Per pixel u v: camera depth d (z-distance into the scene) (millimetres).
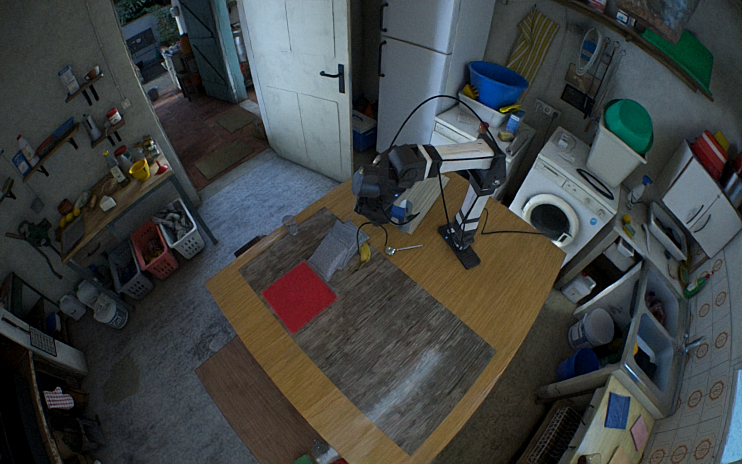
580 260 1601
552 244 991
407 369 752
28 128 765
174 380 1533
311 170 2641
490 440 1345
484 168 613
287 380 733
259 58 1834
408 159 561
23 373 749
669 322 913
